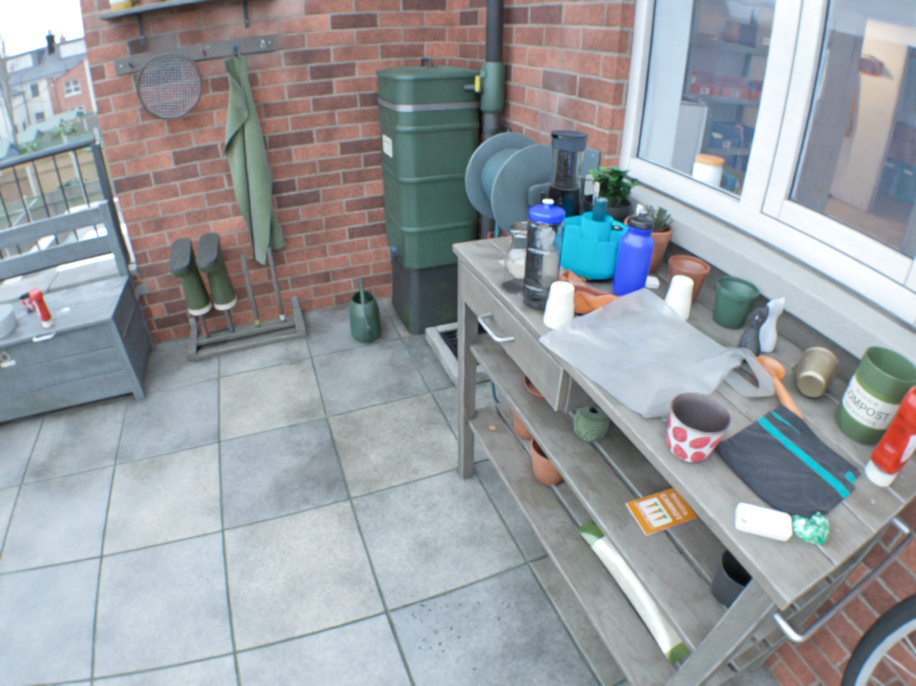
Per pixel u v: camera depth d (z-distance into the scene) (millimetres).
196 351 2331
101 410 2001
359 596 1371
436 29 2175
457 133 2052
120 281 2079
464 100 1983
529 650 1238
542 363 977
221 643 1212
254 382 2201
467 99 1985
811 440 700
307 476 1755
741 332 977
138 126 1897
